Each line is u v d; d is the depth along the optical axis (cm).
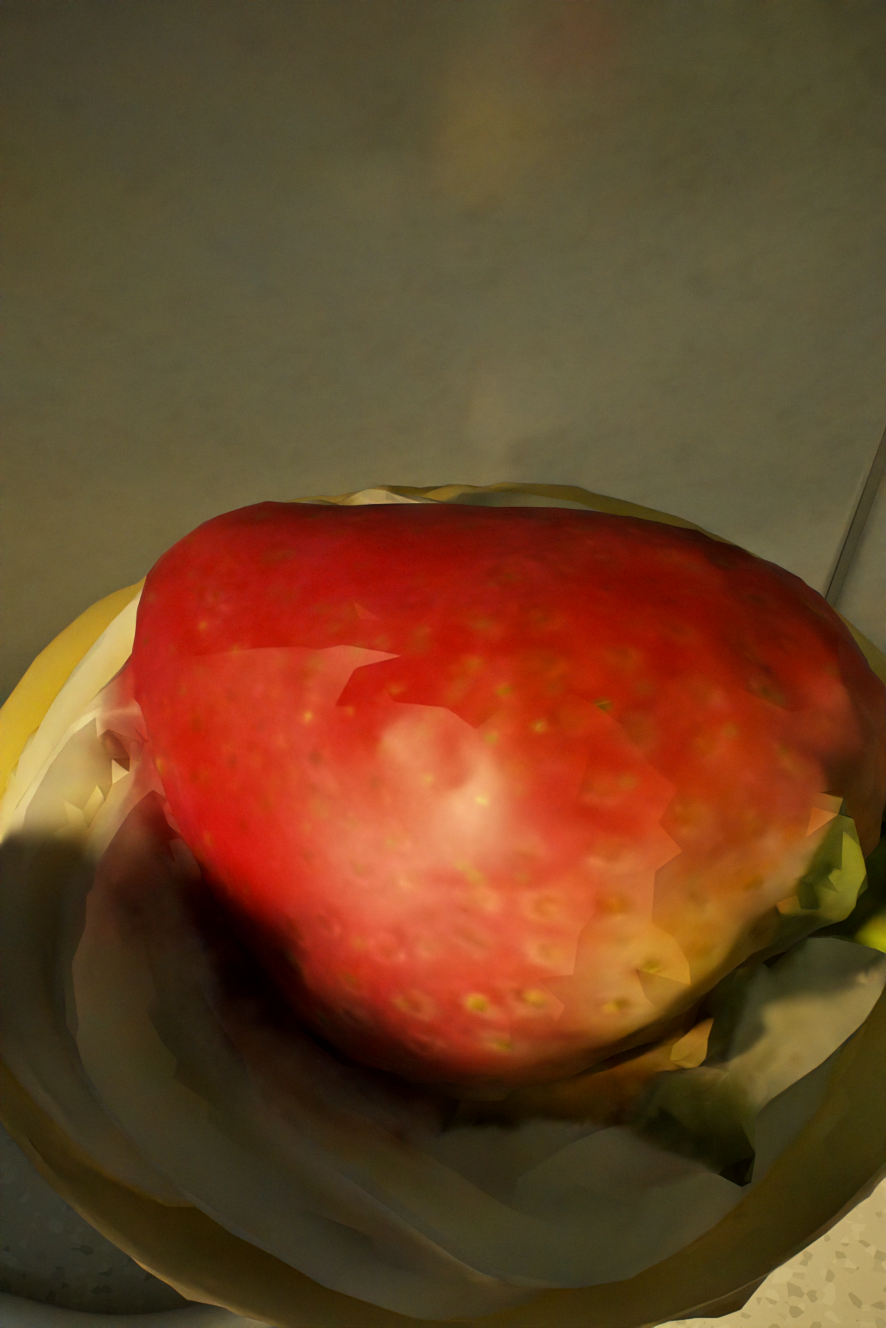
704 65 20.6
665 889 9.3
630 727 9.4
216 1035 10.8
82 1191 11.8
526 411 24.2
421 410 23.6
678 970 9.6
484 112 20.2
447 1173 10.7
